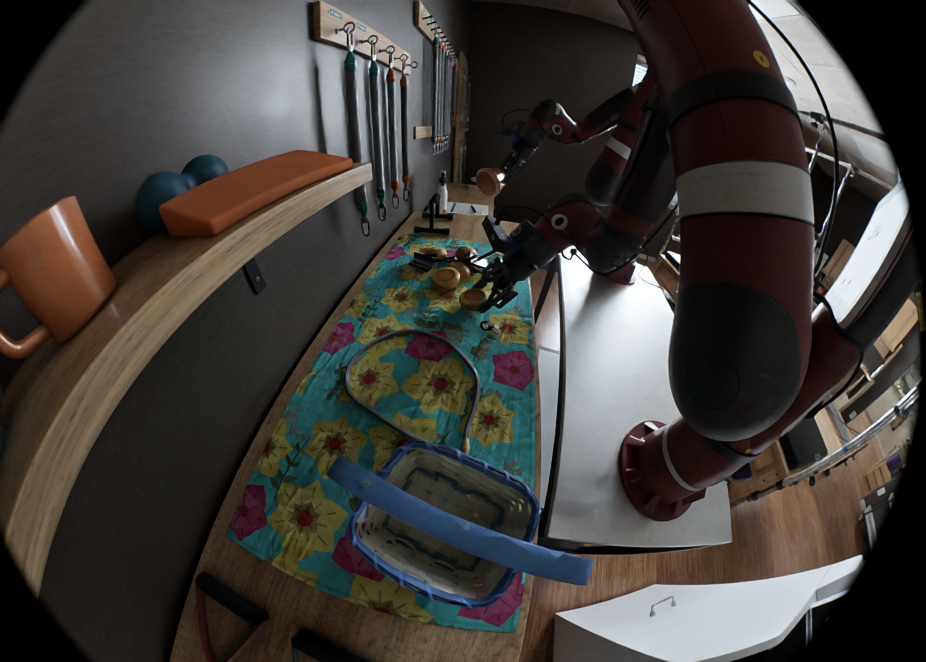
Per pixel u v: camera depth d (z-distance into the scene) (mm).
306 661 125
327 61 317
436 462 302
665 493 262
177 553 165
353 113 406
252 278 344
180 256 111
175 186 135
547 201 2835
